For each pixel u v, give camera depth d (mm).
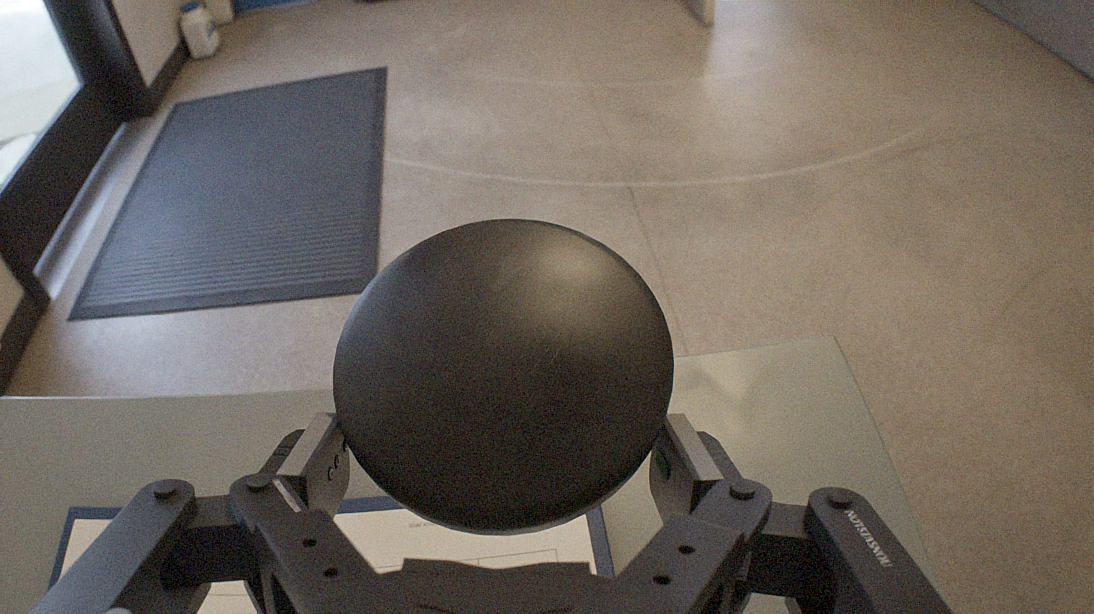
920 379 1094
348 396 156
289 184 2004
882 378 1124
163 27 2746
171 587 118
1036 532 784
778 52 2123
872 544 84
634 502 228
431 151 2010
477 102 2180
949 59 1924
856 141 1682
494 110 2124
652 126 1908
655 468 149
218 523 119
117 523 109
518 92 2184
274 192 1991
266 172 2083
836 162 1632
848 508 96
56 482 280
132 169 2289
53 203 2057
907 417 1045
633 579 82
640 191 1699
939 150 1579
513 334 156
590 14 2566
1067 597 677
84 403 315
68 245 2002
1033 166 1438
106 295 1776
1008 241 1275
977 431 970
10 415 317
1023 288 1164
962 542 834
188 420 297
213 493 265
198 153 2258
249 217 1920
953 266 1272
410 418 149
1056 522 778
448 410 148
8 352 1604
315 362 1473
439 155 1987
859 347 1193
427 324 163
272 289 1671
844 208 1497
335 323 1552
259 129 2303
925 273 1282
